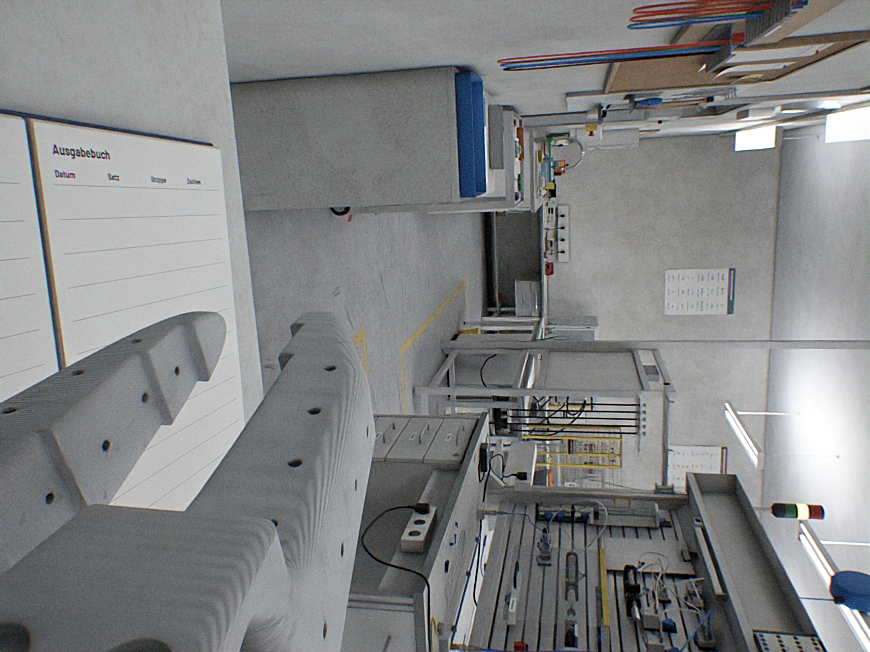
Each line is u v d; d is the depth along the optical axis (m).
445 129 1.898
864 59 2.202
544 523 2.892
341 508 0.079
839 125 4.501
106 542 0.054
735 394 9.136
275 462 0.079
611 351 5.956
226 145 0.615
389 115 1.918
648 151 8.679
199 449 0.547
